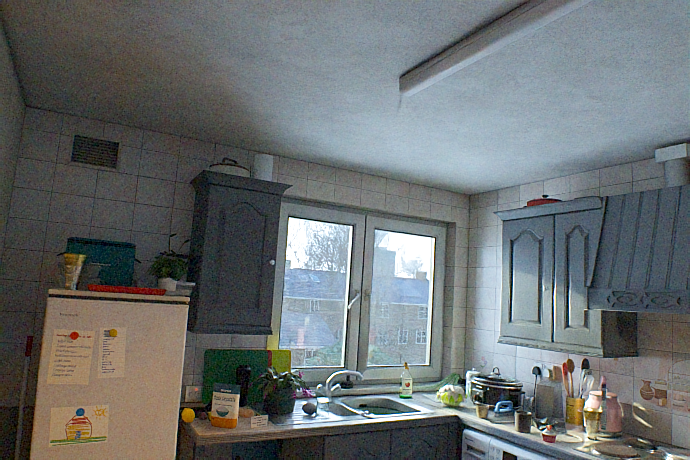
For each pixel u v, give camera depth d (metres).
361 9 1.404
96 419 1.860
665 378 2.364
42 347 1.797
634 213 2.283
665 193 2.185
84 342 1.865
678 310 1.925
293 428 2.294
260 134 2.622
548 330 2.652
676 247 2.042
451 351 3.581
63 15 1.509
